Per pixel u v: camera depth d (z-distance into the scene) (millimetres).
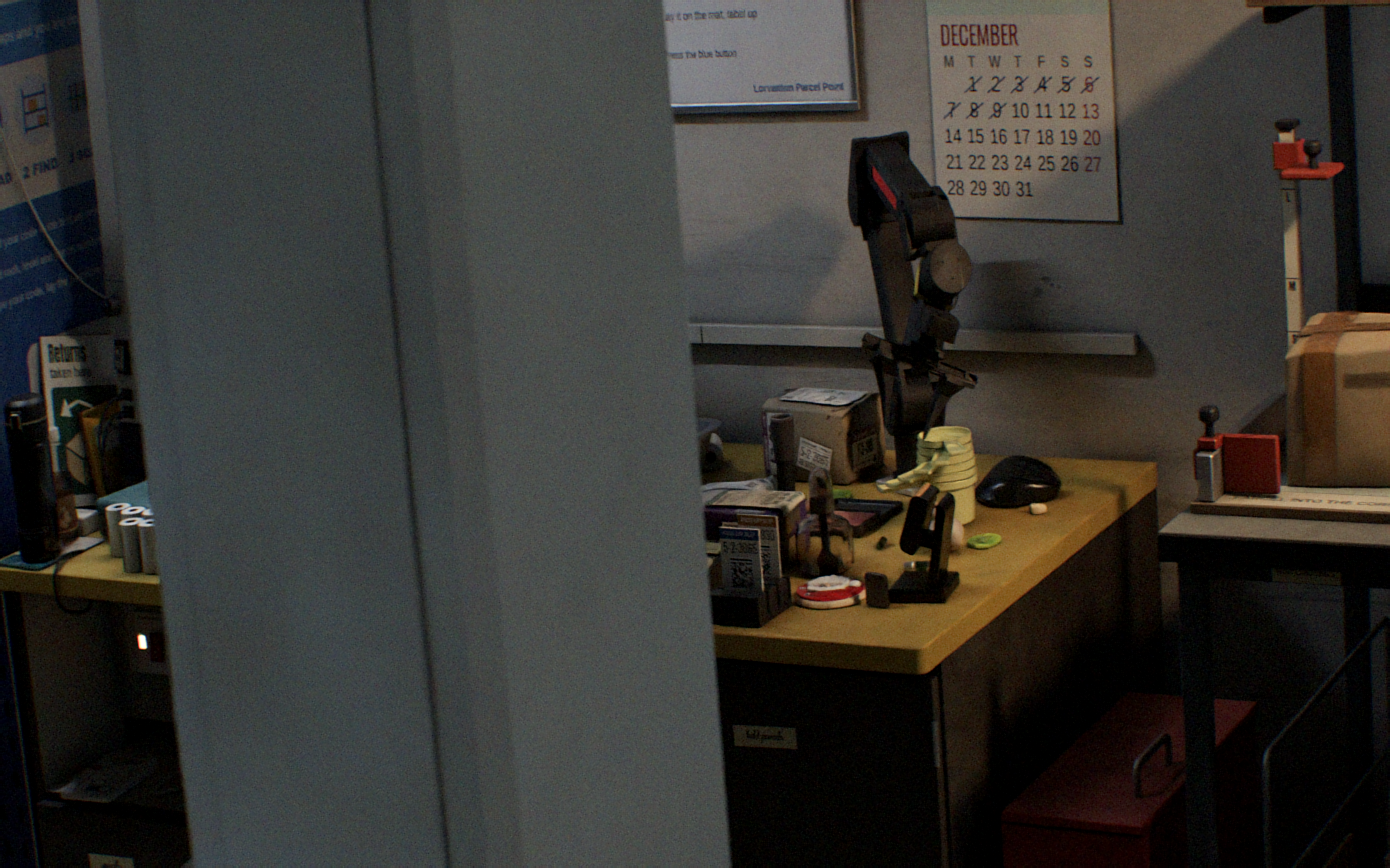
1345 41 4035
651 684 491
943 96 4443
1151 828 3704
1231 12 4184
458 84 438
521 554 456
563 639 467
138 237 469
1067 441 4457
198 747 485
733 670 3884
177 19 455
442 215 439
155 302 470
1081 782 3828
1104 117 4316
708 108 4648
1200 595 3588
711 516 4092
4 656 4608
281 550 465
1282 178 3782
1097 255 4370
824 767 3843
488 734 454
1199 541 3534
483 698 453
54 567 4470
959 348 4501
